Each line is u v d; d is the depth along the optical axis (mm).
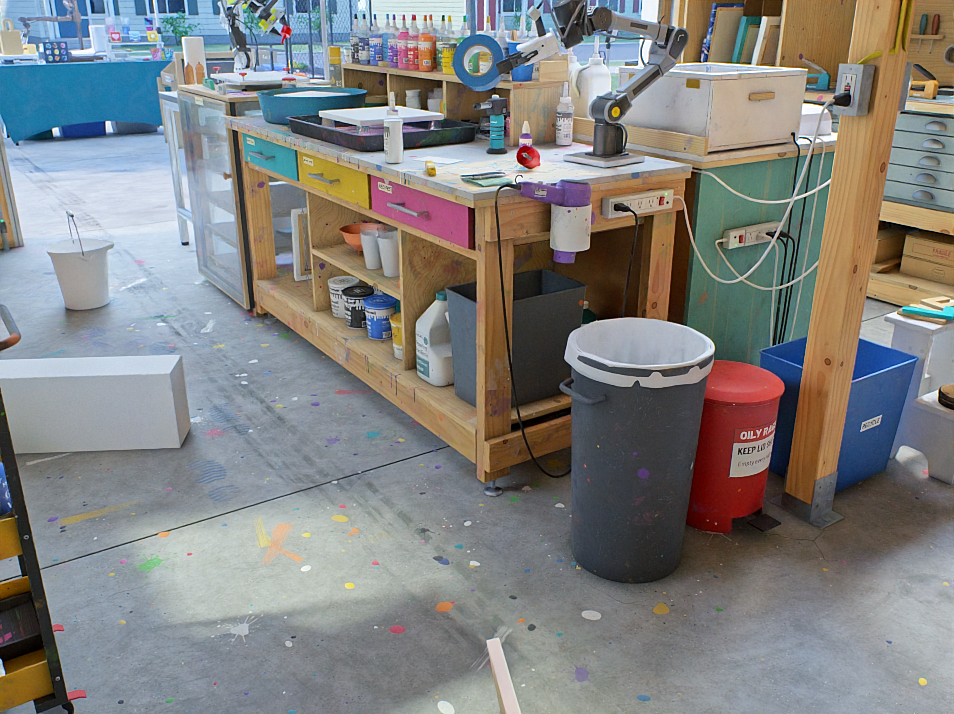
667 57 2451
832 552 2201
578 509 2101
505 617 1966
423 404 2620
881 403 2427
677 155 2542
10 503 1518
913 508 2394
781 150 2637
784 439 2503
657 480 1971
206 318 3840
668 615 1973
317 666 1820
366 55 3524
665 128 2607
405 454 2679
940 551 2205
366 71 3697
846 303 2111
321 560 2167
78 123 8760
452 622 1950
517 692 1752
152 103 9069
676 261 2659
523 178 2251
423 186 2266
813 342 2203
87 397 2632
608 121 2421
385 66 3403
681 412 1919
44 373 2621
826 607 2000
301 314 3323
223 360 3386
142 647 1873
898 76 1949
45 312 3913
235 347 3515
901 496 2452
